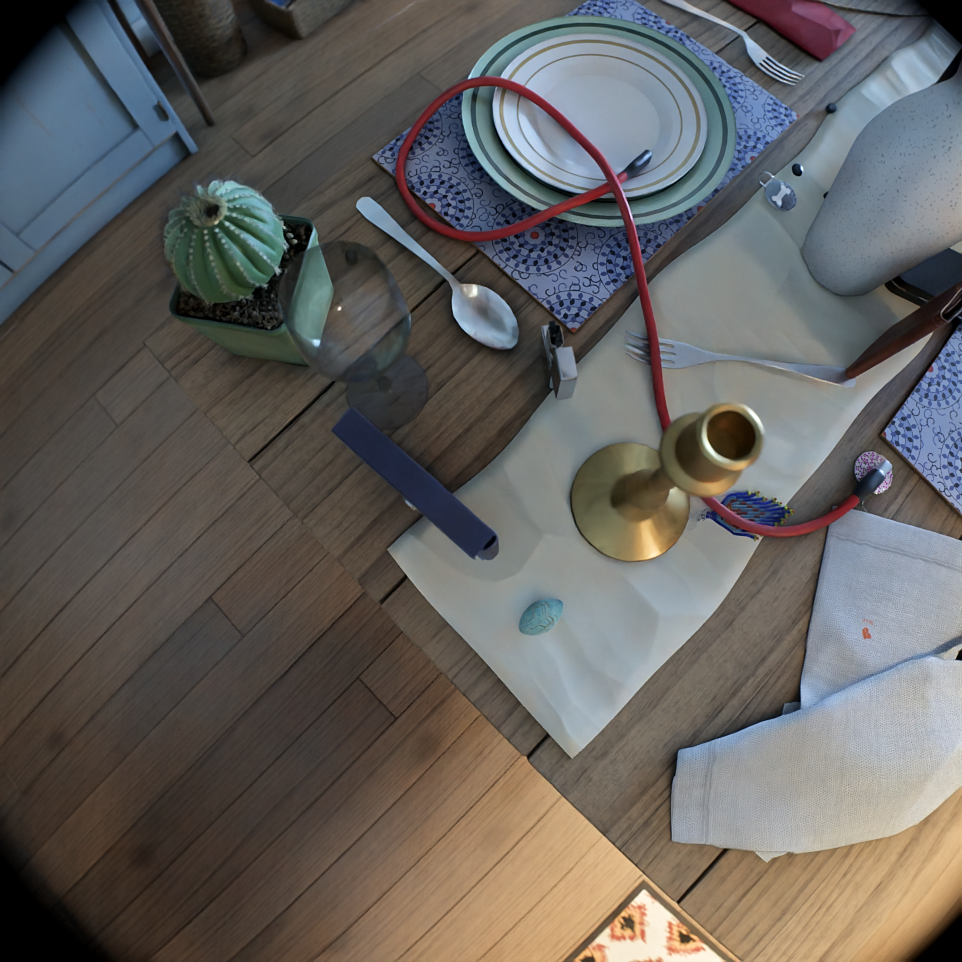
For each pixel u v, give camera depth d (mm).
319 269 410
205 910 999
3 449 1191
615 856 1030
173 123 1242
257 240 334
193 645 1108
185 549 1148
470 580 408
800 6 527
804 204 476
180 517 1161
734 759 373
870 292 459
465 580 408
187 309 371
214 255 322
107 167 1172
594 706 391
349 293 457
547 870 1024
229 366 443
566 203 433
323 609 1125
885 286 459
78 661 1099
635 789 381
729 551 413
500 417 435
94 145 1113
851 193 365
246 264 333
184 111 1384
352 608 1126
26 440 1196
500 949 992
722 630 403
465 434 432
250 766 1061
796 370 437
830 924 358
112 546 1147
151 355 1237
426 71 1405
